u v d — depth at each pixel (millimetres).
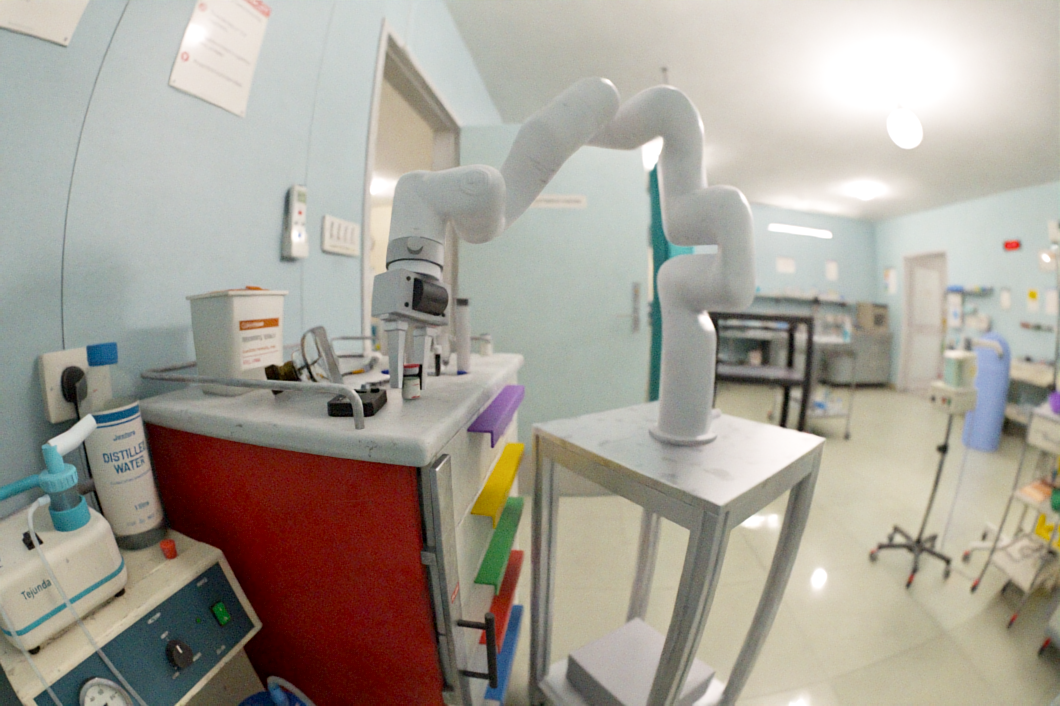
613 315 2144
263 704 329
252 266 718
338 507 392
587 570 1575
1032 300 1821
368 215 1179
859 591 1098
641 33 1814
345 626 421
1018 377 1893
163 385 506
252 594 444
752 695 797
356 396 368
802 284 5338
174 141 458
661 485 512
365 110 1083
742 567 1462
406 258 479
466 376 663
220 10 437
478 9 1656
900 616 868
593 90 519
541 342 2178
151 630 233
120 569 240
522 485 2290
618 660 806
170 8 328
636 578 1011
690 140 573
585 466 656
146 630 227
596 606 1338
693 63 2051
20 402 235
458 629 422
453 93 1903
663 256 2413
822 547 1471
